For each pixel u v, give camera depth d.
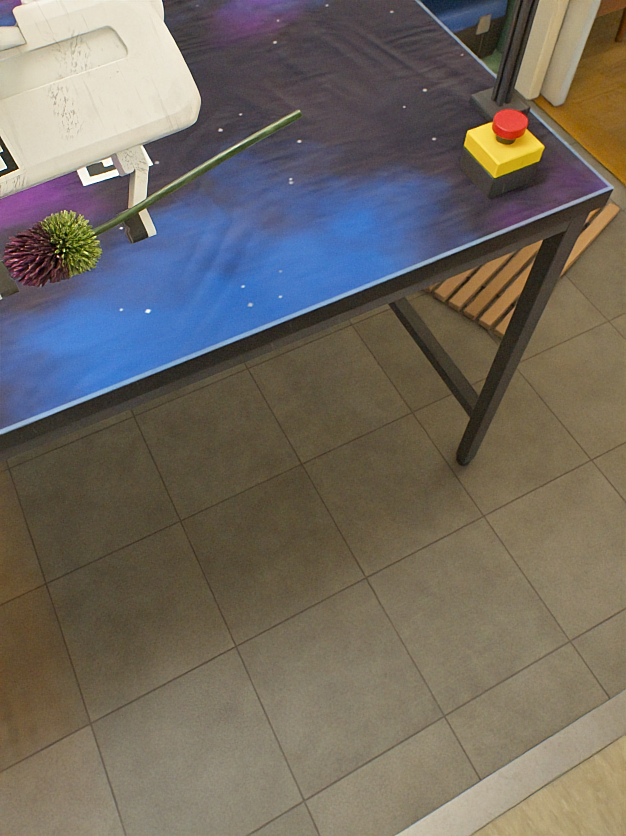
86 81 0.344
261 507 1.491
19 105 0.334
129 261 0.789
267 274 0.780
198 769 1.234
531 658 1.333
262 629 1.359
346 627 1.361
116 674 1.316
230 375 1.667
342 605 1.383
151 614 1.373
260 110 0.929
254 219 0.824
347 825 1.192
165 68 0.357
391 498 1.503
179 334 0.736
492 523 1.474
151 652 1.336
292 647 1.341
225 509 1.489
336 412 1.615
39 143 0.341
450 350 1.707
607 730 1.266
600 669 1.323
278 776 1.229
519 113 0.803
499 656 1.334
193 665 1.324
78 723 1.273
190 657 1.332
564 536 1.460
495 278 1.801
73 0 0.333
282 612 1.376
